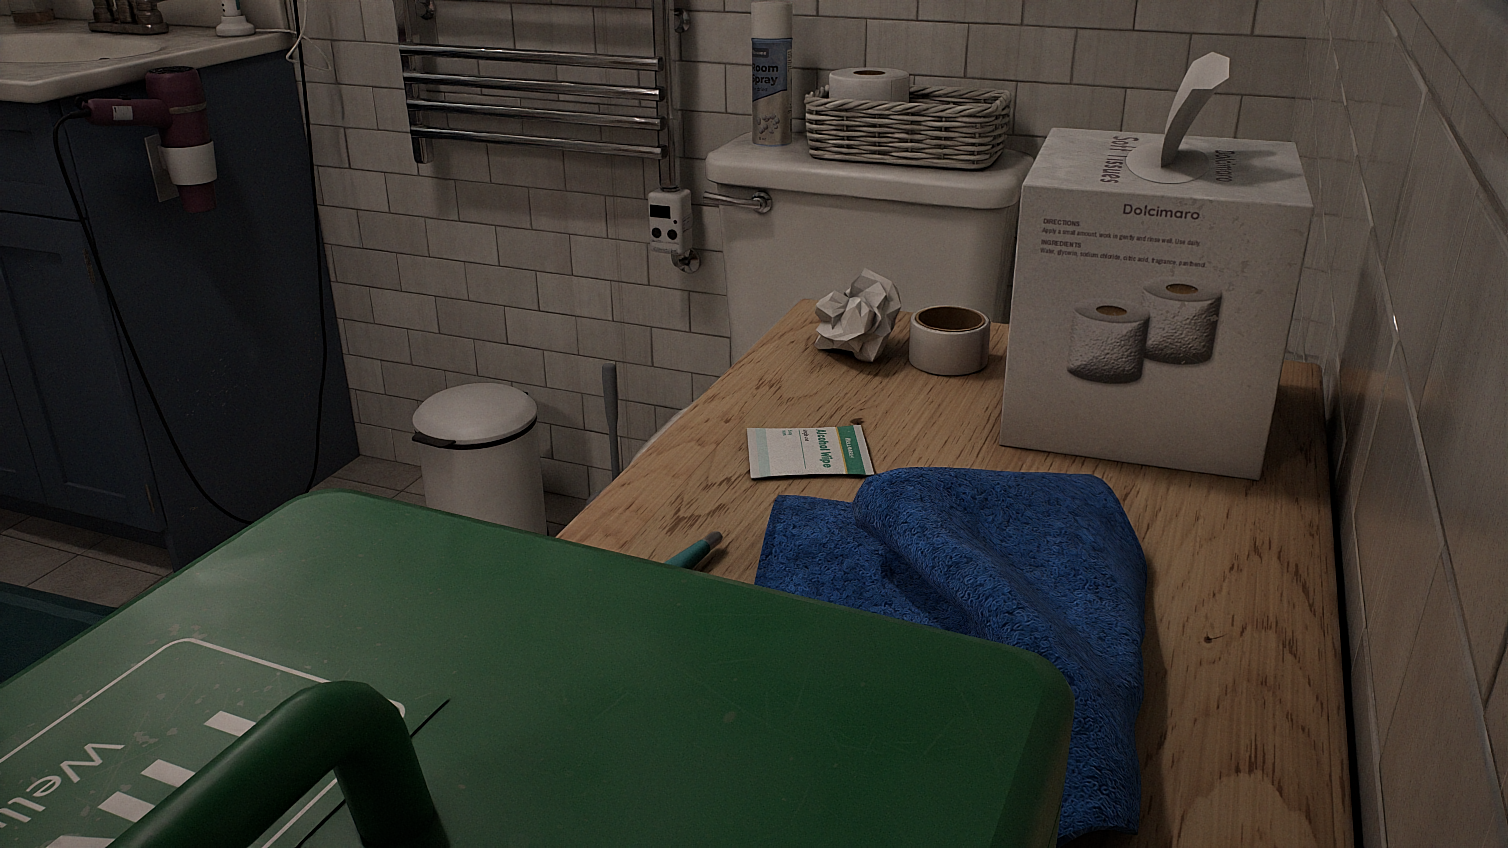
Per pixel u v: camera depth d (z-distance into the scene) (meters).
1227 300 0.504
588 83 1.889
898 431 0.580
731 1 1.839
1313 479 0.534
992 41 1.722
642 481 0.537
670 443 0.570
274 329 2.242
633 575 0.278
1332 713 0.392
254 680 0.244
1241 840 0.343
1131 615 0.411
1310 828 0.347
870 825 0.208
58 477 2.101
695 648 0.253
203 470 2.132
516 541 0.292
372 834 0.203
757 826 0.208
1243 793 0.360
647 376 2.183
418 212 2.220
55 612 2.004
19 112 1.773
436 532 0.296
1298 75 1.597
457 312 2.283
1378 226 0.544
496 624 0.262
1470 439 0.302
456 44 2.046
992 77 1.743
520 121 2.062
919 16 1.745
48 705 0.238
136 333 1.953
